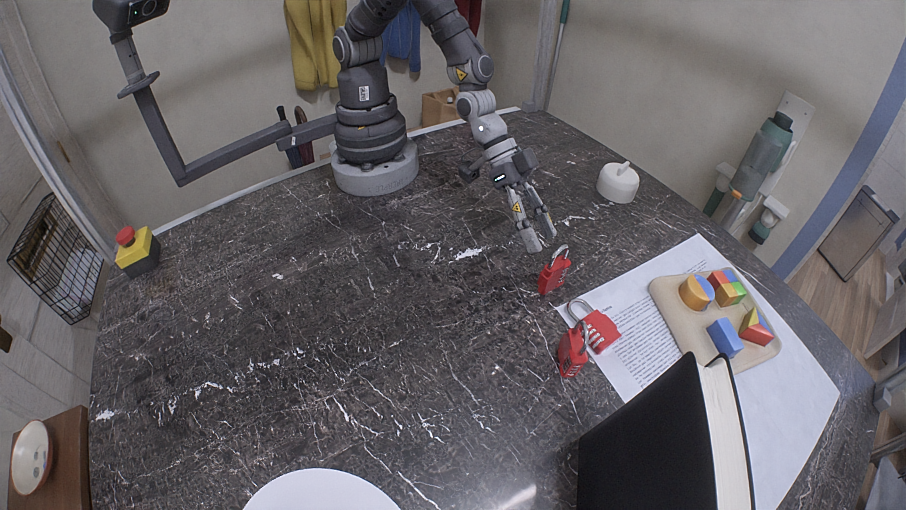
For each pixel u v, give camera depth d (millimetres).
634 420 204
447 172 643
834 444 235
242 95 1224
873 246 1213
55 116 695
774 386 317
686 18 710
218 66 1083
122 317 405
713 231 530
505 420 331
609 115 1159
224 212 580
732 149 774
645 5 804
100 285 911
